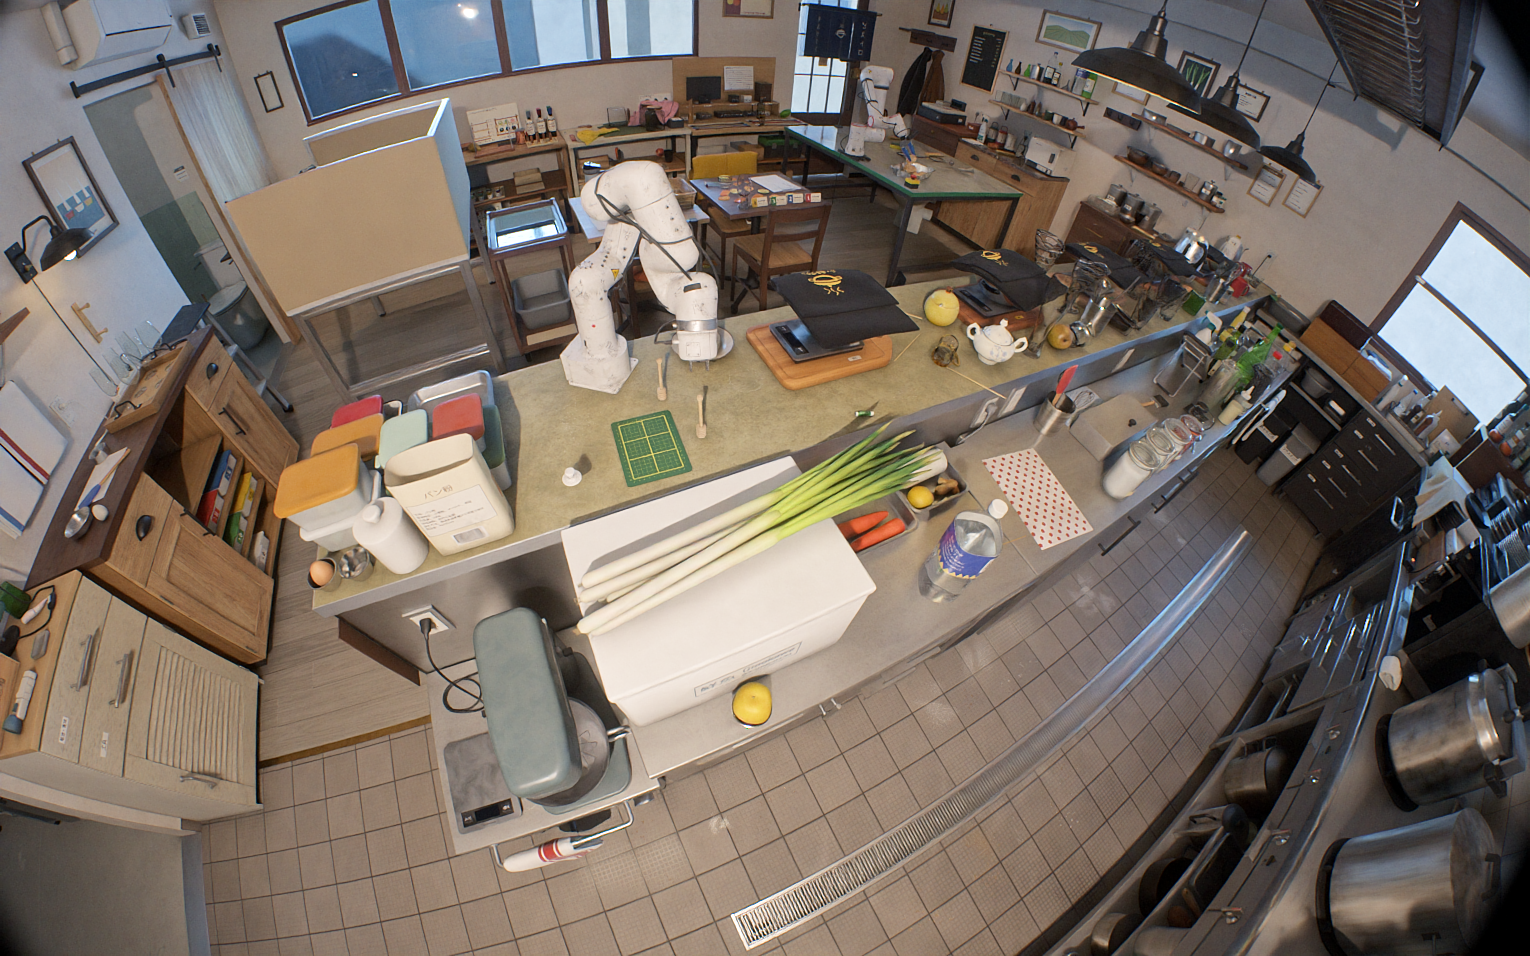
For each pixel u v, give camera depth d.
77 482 0.897
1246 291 1.832
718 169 2.974
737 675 0.770
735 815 1.326
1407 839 0.350
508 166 3.638
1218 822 0.957
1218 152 1.993
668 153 3.822
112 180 1.095
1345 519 1.814
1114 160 2.811
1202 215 2.363
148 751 0.758
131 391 1.161
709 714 0.825
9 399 0.639
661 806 1.332
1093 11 2.370
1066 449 1.302
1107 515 1.147
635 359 1.139
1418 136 0.964
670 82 3.663
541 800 0.761
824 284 1.148
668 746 0.784
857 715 1.543
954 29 3.507
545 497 0.877
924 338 1.269
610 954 1.032
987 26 3.188
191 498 1.268
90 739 0.583
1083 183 3.128
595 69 3.335
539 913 1.086
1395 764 0.562
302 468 0.699
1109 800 1.299
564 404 1.039
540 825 0.859
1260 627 1.697
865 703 1.571
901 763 1.435
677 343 0.891
